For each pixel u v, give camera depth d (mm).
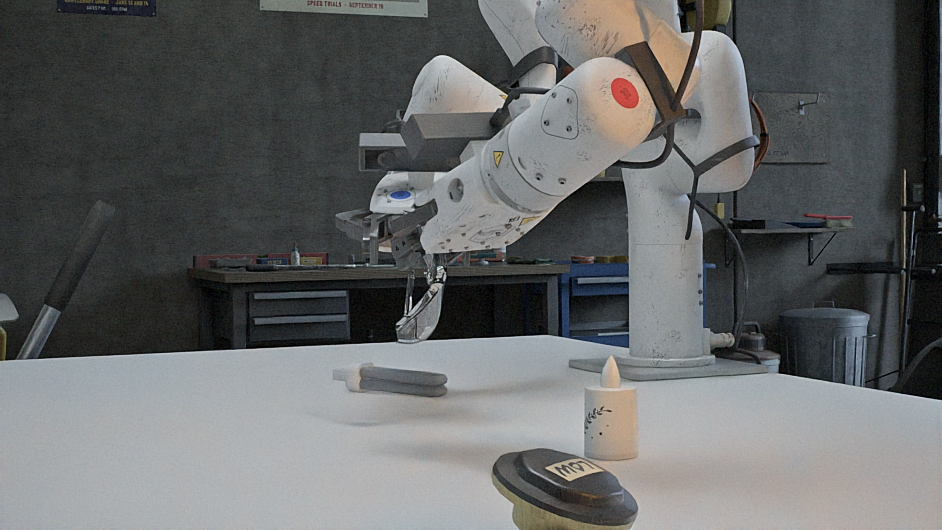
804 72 7739
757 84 7628
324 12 6708
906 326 7527
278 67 6633
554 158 1136
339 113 6751
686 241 1877
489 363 2036
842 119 7843
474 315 7044
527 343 2336
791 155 7701
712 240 7550
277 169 6645
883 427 1407
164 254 6458
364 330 6830
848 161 7866
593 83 1099
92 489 1132
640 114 1111
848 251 7883
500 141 1183
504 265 6373
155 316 6451
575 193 7235
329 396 1689
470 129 1254
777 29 7666
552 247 7195
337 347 2301
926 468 1184
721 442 1327
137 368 2019
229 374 1931
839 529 964
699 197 7512
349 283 6085
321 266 6074
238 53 6560
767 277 7687
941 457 1235
